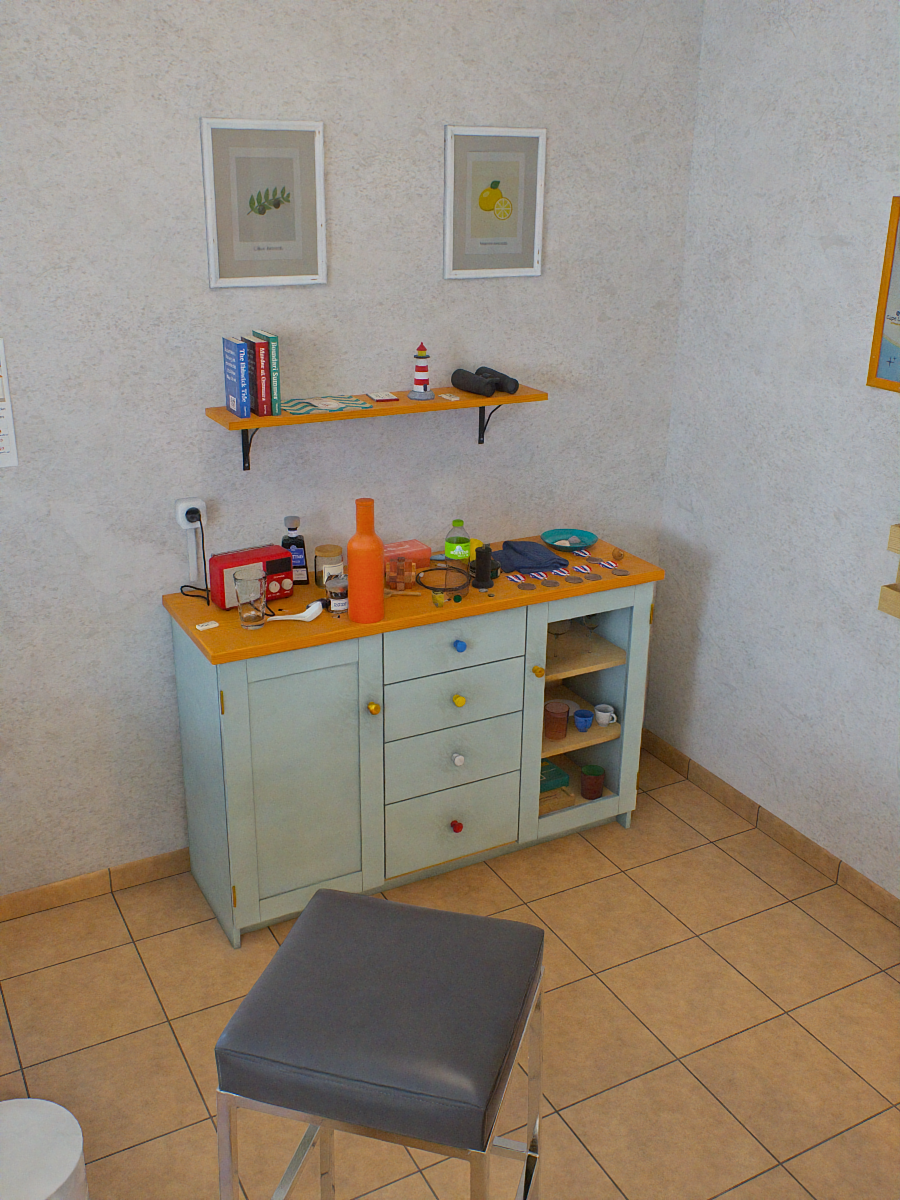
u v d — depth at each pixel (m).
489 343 3.209
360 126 2.839
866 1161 2.363
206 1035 2.671
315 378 2.994
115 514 2.854
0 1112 1.957
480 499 3.362
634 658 3.285
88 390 2.727
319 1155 2.356
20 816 2.989
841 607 3.101
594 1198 2.269
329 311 2.953
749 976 2.895
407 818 3.071
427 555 3.179
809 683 3.253
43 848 3.049
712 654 3.609
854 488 2.995
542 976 1.842
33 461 2.719
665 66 3.197
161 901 3.146
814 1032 2.712
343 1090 1.525
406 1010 1.621
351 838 3.010
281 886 2.951
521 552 3.223
